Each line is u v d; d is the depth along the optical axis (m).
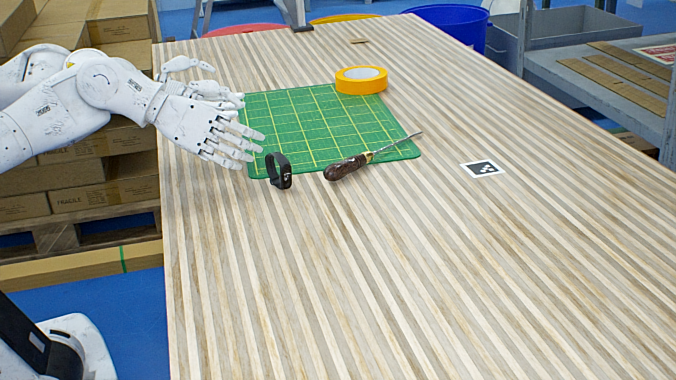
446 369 0.734
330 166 1.129
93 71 1.045
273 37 2.009
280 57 1.821
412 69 1.662
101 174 2.542
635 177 1.098
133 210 2.572
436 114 1.391
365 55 1.790
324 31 2.036
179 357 0.777
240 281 0.904
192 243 0.998
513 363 0.736
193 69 1.771
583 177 1.109
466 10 3.402
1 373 1.261
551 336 0.771
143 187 2.601
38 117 1.033
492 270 0.892
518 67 1.851
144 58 2.554
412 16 2.135
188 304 0.866
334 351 0.771
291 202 1.092
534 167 1.151
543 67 1.724
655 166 1.128
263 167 1.208
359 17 3.355
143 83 1.068
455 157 1.204
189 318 0.840
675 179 1.084
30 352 1.293
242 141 1.134
